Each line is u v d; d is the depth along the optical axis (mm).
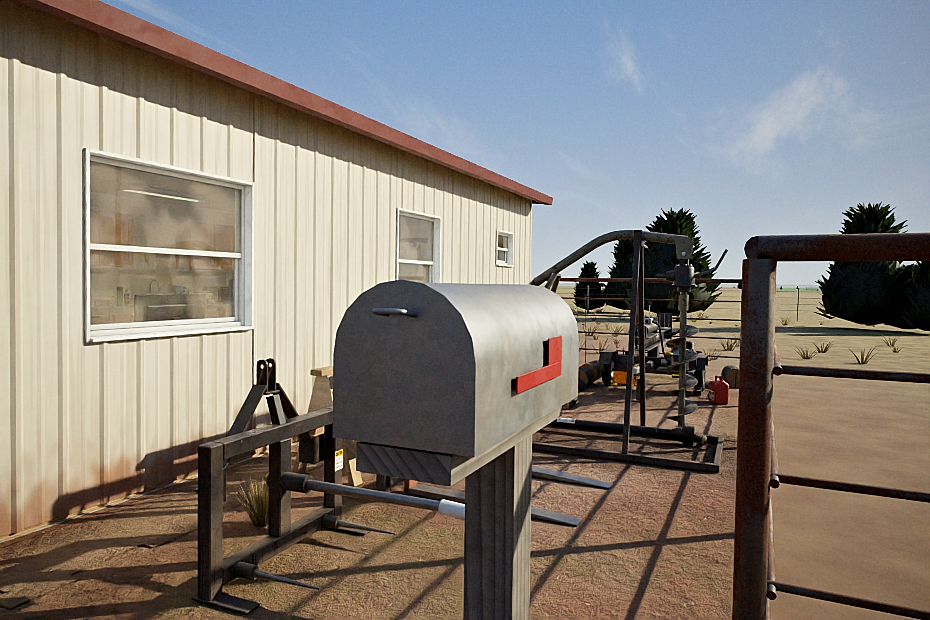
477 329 791
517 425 900
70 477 3358
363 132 5270
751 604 1449
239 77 3947
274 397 2890
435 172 6976
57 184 3257
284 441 2877
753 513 1443
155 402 3820
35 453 3192
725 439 5290
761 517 1441
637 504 3702
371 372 816
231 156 4302
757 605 1446
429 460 789
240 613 2428
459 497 3653
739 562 1466
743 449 1456
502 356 842
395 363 800
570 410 6462
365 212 5767
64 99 3269
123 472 3635
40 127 3173
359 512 3512
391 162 6148
